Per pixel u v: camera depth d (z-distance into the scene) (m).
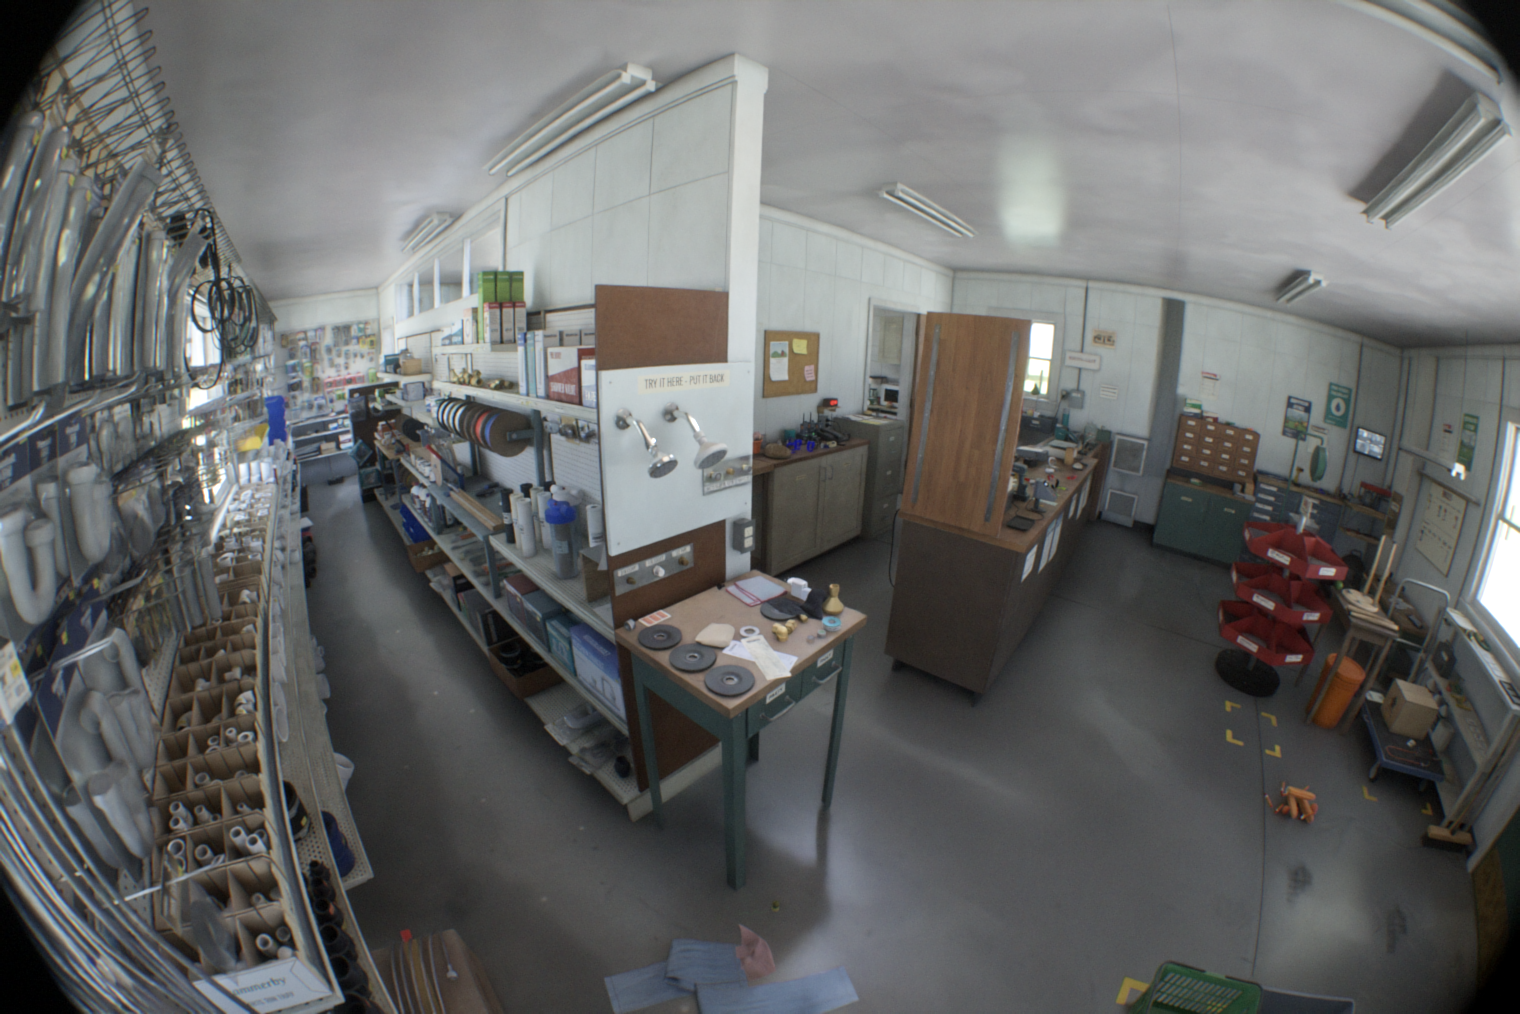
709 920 1.382
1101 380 4.989
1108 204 2.242
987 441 2.164
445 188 2.296
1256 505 3.817
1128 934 1.148
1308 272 2.014
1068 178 2.017
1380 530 2.868
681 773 1.908
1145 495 4.919
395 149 1.577
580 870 1.513
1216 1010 0.690
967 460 2.236
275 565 1.737
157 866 0.271
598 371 1.258
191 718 0.618
